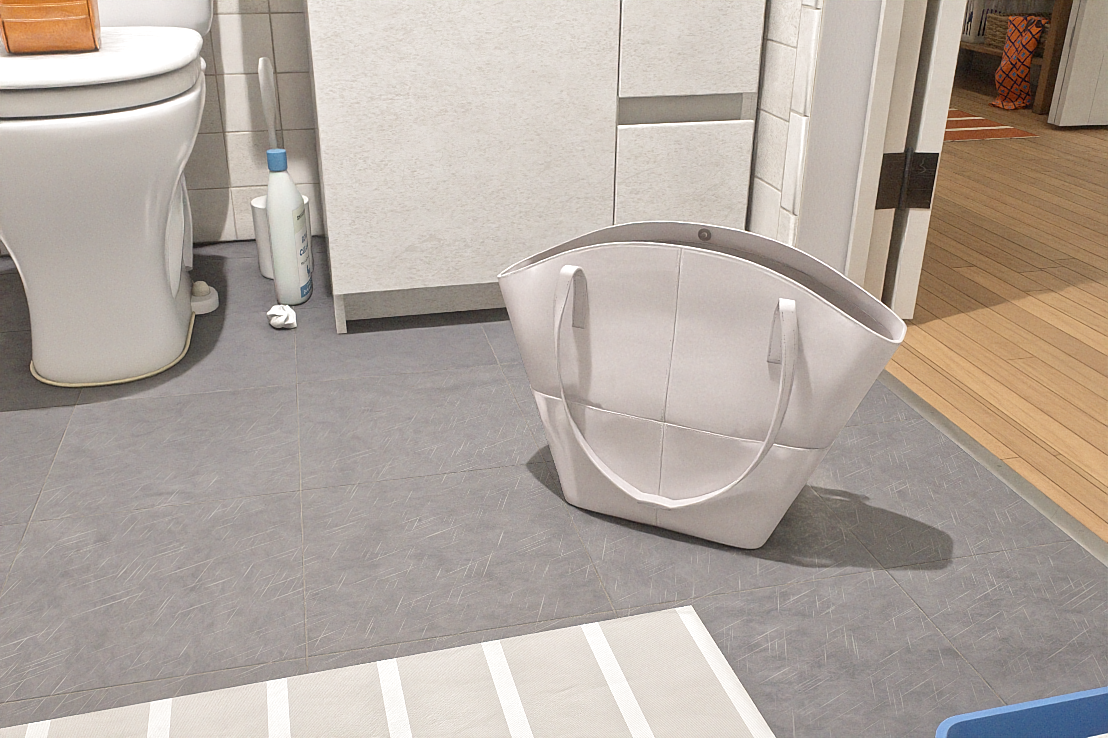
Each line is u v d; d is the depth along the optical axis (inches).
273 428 53.89
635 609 40.43
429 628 39.28
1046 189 99.59
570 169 63.80
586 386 44.73
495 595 41.17
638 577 42.32
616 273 42.62
